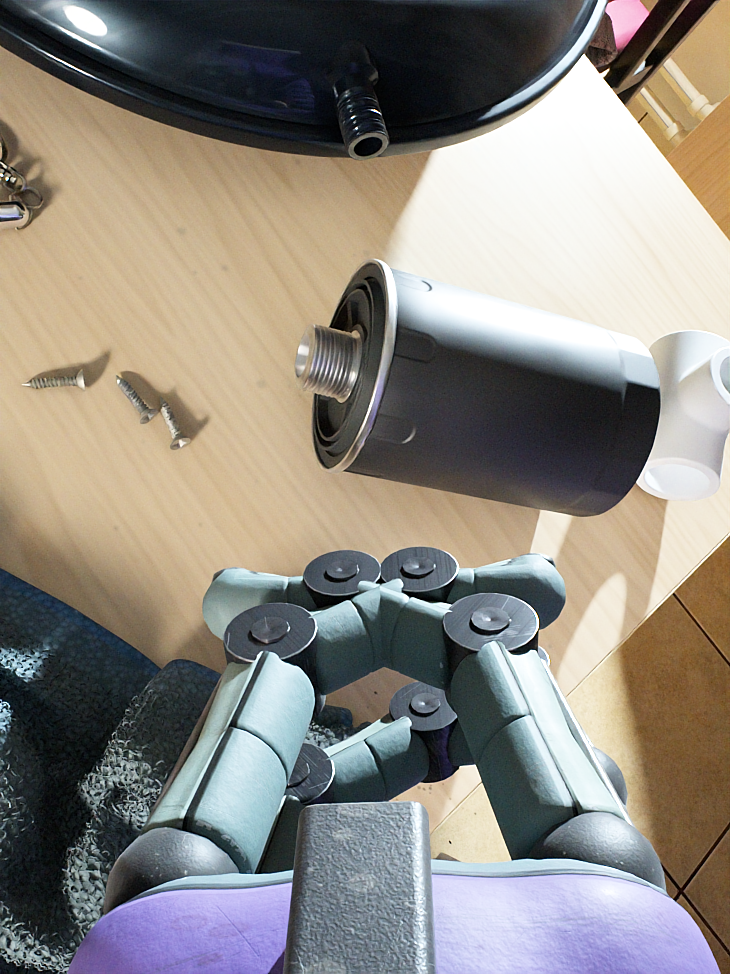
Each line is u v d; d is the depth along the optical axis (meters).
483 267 0.426
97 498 0.327
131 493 0.332
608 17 0.904
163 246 0.369
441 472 0.328
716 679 1.332
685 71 1.482
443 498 0.379
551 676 0.164
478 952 0.103
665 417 0.396
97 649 0.308
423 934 0.086
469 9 0.364
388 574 0.182
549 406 0.321
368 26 0.343
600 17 0.434
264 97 0.341
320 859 0.093
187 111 0.332
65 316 0.344
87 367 0.341
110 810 0.261
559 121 0.476
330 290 0.391
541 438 0.323
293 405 0.367
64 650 0.305
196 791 0.135
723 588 1.390
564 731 0.146
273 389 0.366
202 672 0.297
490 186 0.444
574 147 0.474
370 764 0.190
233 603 0.182
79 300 0.348
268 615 0.172
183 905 0.114
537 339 0.324
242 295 0.375
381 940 0.085
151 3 0.317
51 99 0.371
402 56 0.353
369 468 0.326
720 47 1.422
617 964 0.105
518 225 0.442
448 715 0.199
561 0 0.401
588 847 0.123
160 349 0.354
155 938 0.111
